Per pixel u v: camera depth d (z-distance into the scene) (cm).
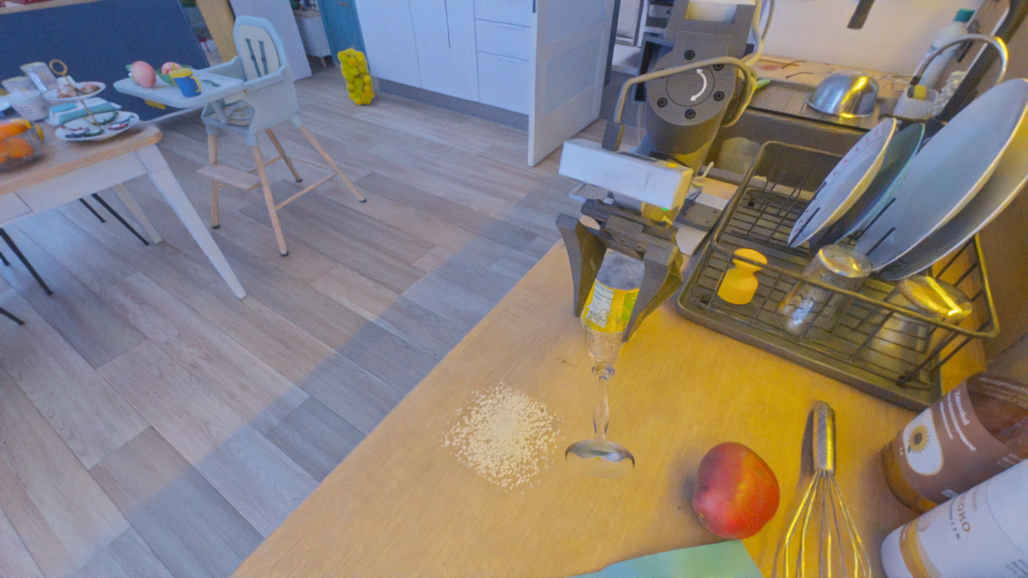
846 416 49.0
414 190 261.3
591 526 40.4
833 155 70.4
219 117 191.3
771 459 45.2
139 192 258.3
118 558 117.4
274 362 166.1
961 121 57.2
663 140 32.1
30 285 197.7
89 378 160.4
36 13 247.0
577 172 30.9
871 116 114.8
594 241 40.3
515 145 307.8
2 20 238.2
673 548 39.1
